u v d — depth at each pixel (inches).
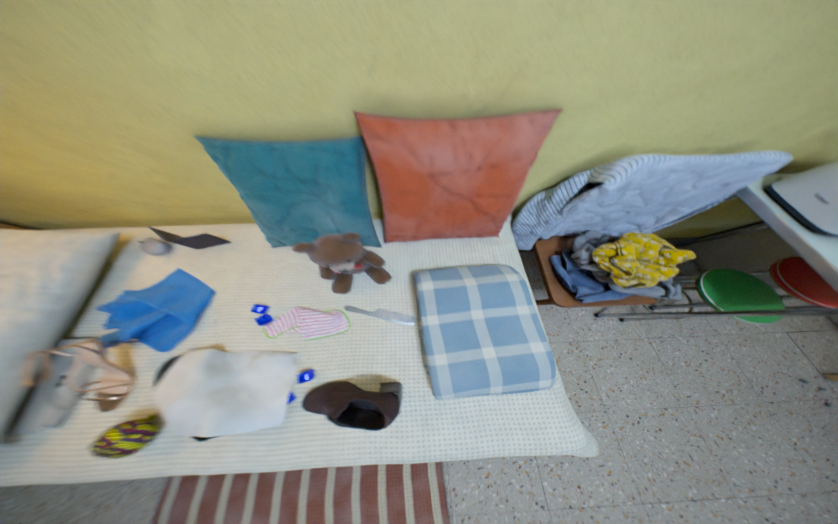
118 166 18.91
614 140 18.32
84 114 14.11
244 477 31.84
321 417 17.34
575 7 10.01
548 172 22.35
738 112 16.07
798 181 19.97
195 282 22.71
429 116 15.32
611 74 13.01
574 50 11.70
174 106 13.83
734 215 36.22
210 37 10.52
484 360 16.43
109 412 17.46
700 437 34.34
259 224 20.64
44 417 16.72
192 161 18.69
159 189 22.44
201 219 29.53
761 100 15.16
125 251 24.53
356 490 31.20
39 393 17.54
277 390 17.61
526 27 10.65
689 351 40.29
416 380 18.58
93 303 21.69
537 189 25.53
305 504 30.56
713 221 38.62
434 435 16.77
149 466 15.97
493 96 14.06
